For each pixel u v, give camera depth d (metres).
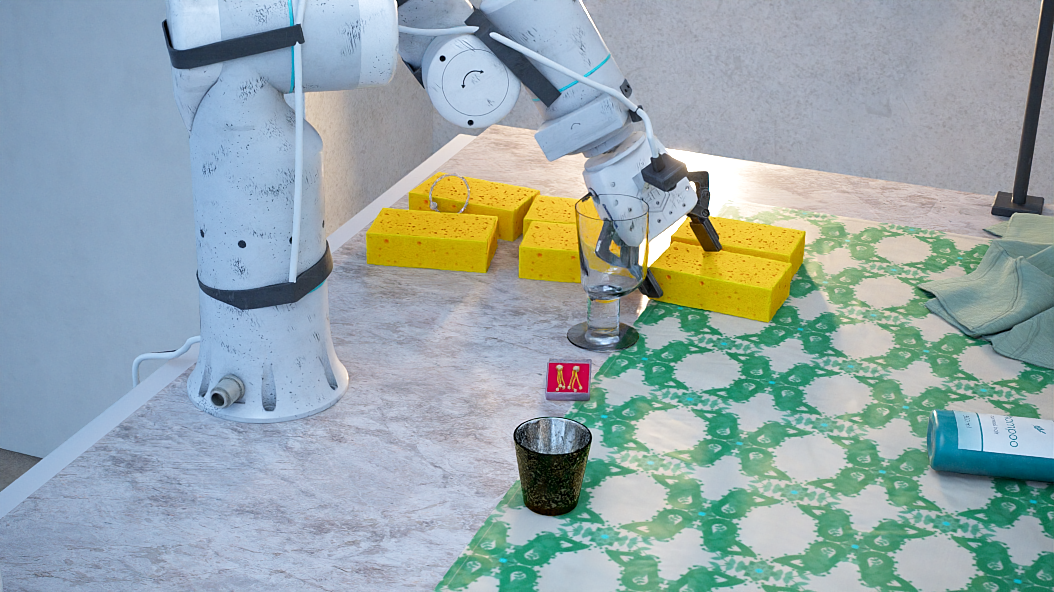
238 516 1.458
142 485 1.502
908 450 1.585
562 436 1.490
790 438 1.601
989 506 1.496
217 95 1.492
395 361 1.733
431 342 1.775
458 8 1.871
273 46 1.473
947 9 2.760
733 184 2.221
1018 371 1.739
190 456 1.550
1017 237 2.054
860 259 1.999
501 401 1.659
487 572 1.386
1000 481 1.536
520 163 2.278
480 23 1.751
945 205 2.167
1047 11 2.039
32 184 2.966
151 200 2.883
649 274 1.846
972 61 2.778
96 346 3.057
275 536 1.431
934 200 2.183
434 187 2.079
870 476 1.540
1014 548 1.435
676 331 1.810
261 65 1.486
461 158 2.292
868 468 1.553
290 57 1.488
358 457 1.554
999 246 1.919
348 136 2.864
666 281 1.865
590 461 1.554
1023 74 2.755
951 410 1.570
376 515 1.464
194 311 2.942
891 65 2.830
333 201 2.852
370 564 1.395
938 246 2.040
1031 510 1.491
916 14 2.782
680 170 1.762
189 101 1.505
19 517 1.450
